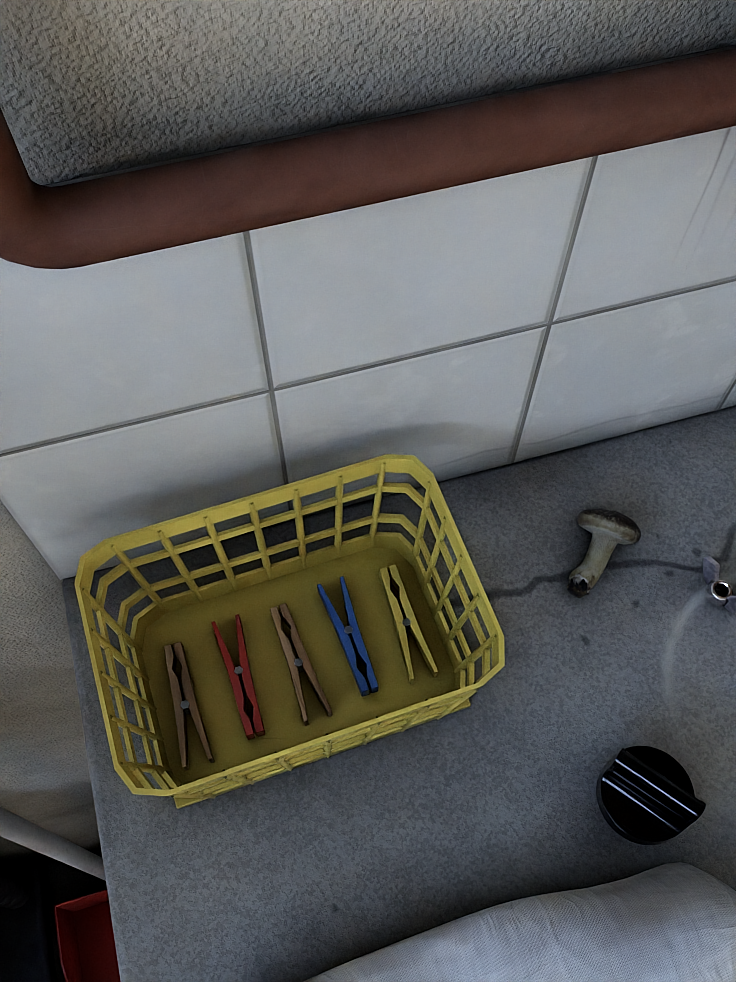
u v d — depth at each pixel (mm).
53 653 698
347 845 513
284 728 541
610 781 498
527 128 320
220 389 461
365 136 314
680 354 561
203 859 510
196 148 343
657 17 351
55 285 371
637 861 509
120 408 451
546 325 494
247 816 521
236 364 447
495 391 537
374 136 314
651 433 637
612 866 508
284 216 318
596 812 521
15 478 477
